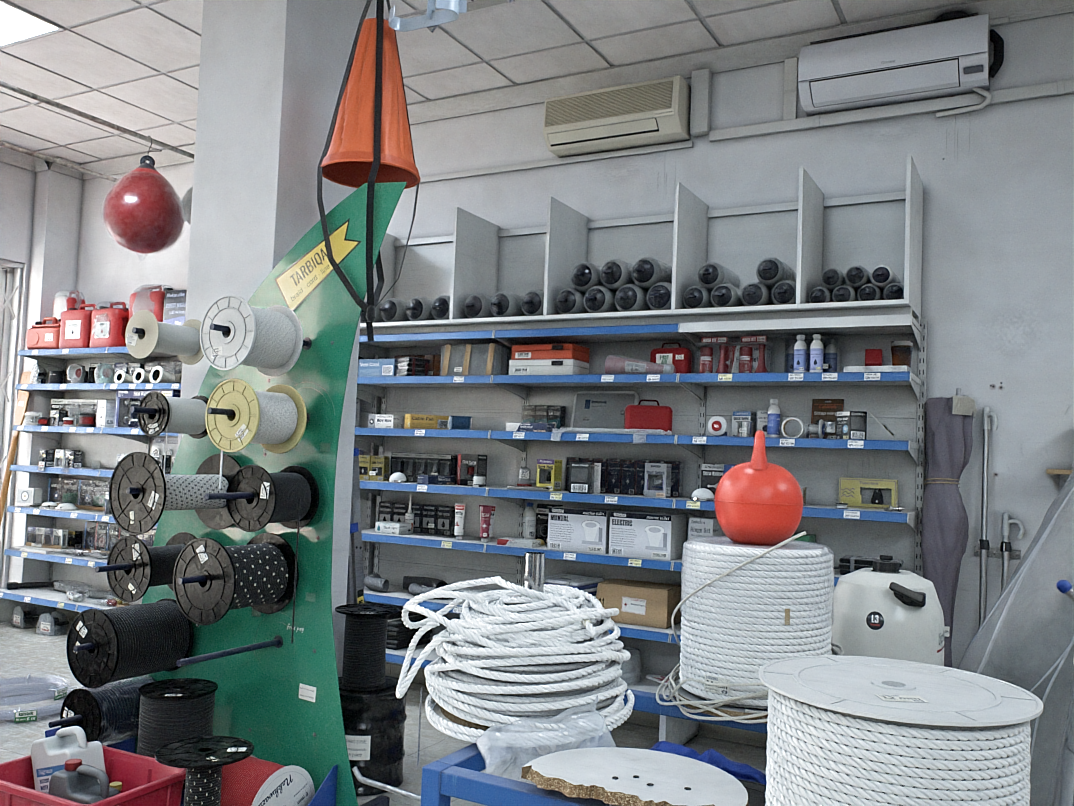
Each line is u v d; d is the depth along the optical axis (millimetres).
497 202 5210
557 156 5013
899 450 4070
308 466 3244
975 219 4029
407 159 3308
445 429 5049
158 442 6314
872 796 1149
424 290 5400
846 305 3827
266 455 3342
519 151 5163
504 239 5161
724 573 1958
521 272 5094
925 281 4109
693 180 4661
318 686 3159
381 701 3542
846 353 4204
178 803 2879
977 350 3991
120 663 3135
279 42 3529
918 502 4014
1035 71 3955
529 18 4313
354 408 3890
